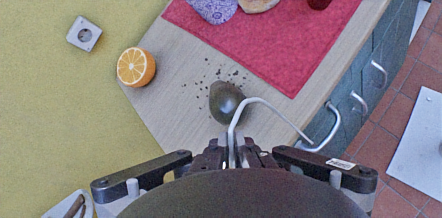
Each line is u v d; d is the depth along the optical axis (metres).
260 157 0.104
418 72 0.920
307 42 0.378
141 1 0.631
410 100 0.915
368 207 0.083
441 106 0.814
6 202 0.654
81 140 0.750
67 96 0.640
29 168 0.663
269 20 0.436
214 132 0.433
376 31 0.404
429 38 0.919
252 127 0.394
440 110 0.813
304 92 0.361
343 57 0.340
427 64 0.902
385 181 0.884
